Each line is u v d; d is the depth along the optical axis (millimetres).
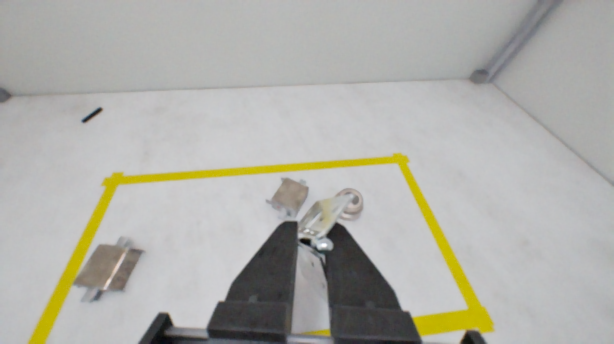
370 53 513
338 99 527
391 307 100
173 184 365
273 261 127
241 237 314
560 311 270
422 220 339
